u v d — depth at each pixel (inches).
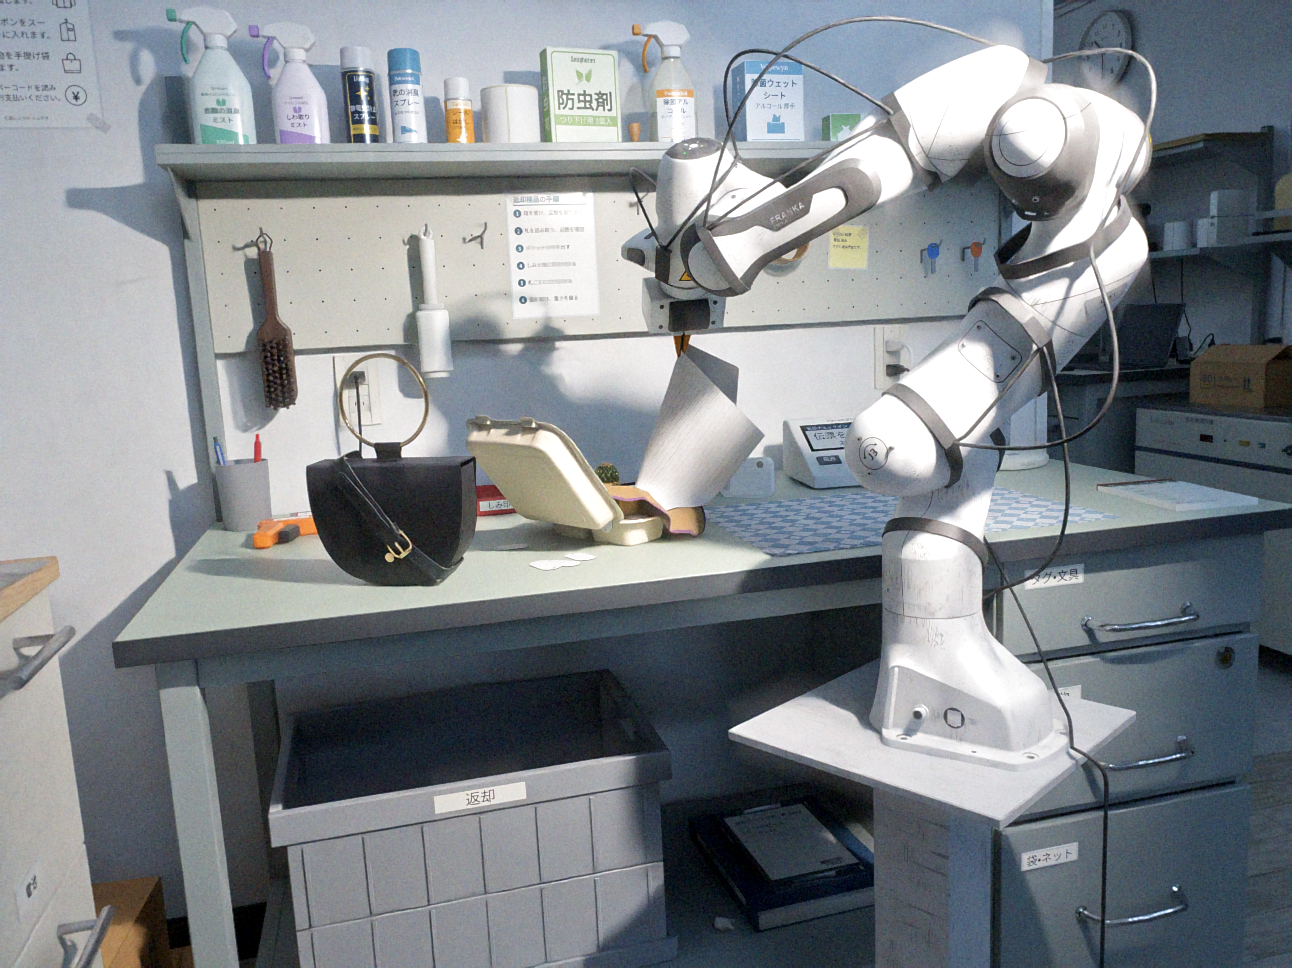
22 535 67.01
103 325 66.45
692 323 54.14
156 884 63.52
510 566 52.06
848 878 64.99
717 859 68.20
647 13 72.41
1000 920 57.62
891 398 42.17
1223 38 145.04
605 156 65.07
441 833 54.97
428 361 68.41
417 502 47.87
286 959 61.76
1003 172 37.48
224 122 61.31
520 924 56.97
